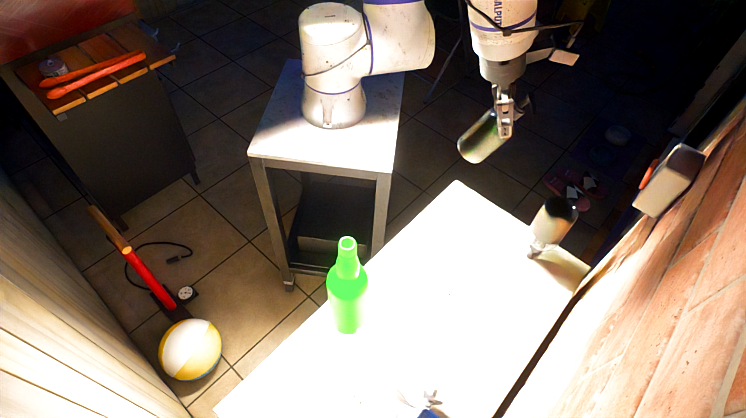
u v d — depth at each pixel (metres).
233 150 2.297
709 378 0.218
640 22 3.289
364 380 0.797
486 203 1.065
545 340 1.000
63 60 1.291
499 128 0.775
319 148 1.155
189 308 1.745
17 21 1.207
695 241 0.415
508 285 0.928
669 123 2.565
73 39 1.349
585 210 2.114
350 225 1.637
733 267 0.290
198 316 1.726
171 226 1.986
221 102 2.534
